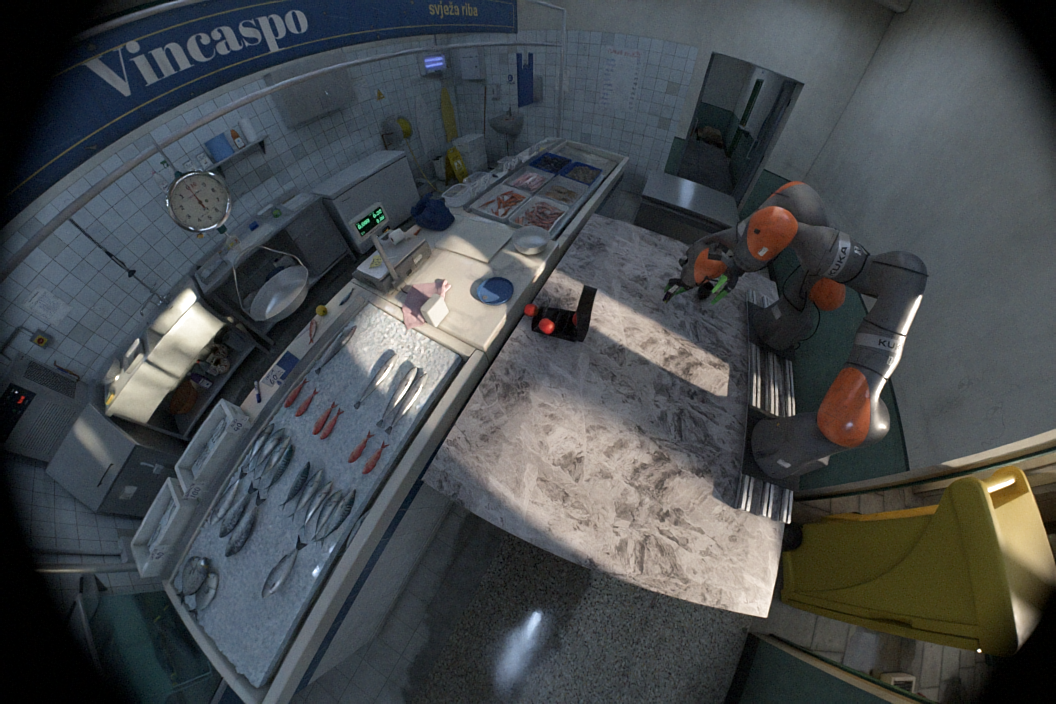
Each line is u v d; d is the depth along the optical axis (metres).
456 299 1.174
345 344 1.039
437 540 1.328
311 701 0.593
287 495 0.683
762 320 1.061
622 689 0.844
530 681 0.882
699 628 1.022
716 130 6.090
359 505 0.746
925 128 0.676
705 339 1.112
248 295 1.837
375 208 0.873
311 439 0.813
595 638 1.036
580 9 1.940
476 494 0.758
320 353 1.000
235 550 0.500
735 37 1.589
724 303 1.242
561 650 0.996
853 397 0.449
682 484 0.779
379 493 0.831
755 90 3.974
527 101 1.748
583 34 2.171
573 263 1.352
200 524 0.509
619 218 3.226
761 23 1.362
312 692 0.631
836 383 0.512
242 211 1.645
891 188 1.025
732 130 5.359
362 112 2.303
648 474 0.802
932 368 0.657
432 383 1.018
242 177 1.510
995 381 0.349
